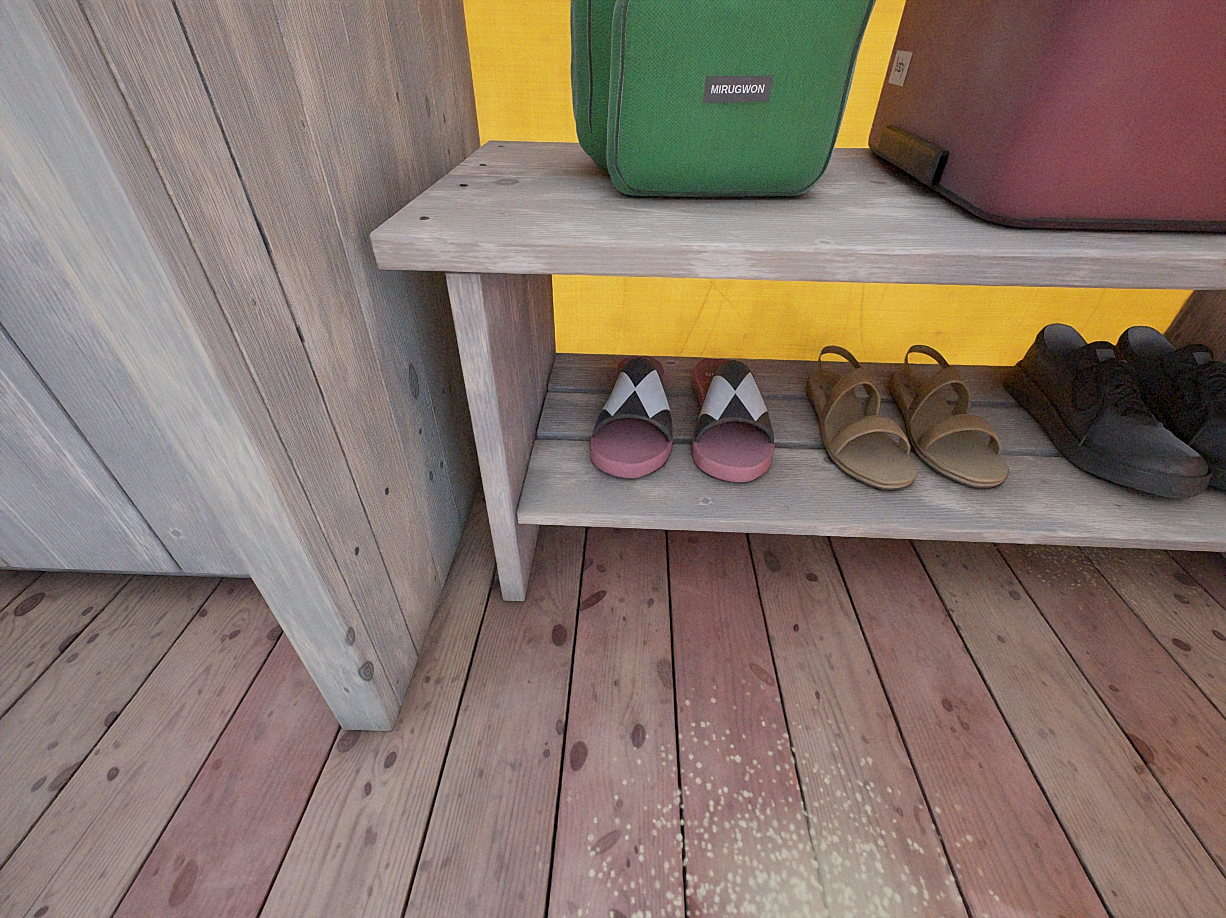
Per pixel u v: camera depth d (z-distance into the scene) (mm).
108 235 267
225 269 318
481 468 572
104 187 254
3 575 736
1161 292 961
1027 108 408
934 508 639
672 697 614
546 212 475
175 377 316
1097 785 552
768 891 479
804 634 679
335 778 544
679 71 428
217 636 666
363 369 486
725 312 1013
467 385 510
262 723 585
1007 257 411
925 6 570
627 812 524
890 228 450
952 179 496
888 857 500
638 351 1064
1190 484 622
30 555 622
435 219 452
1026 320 1003
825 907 477
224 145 315
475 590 724
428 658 646
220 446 346
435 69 636
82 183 253
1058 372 759
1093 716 606
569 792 537
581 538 800
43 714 593
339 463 450
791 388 846
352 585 480
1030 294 971
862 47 765
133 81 258
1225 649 675
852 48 430
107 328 298
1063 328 804
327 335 426
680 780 552
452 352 728
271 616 689
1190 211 424
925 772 557
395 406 553
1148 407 757
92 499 563
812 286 976
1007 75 428
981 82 462
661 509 631
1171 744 584
